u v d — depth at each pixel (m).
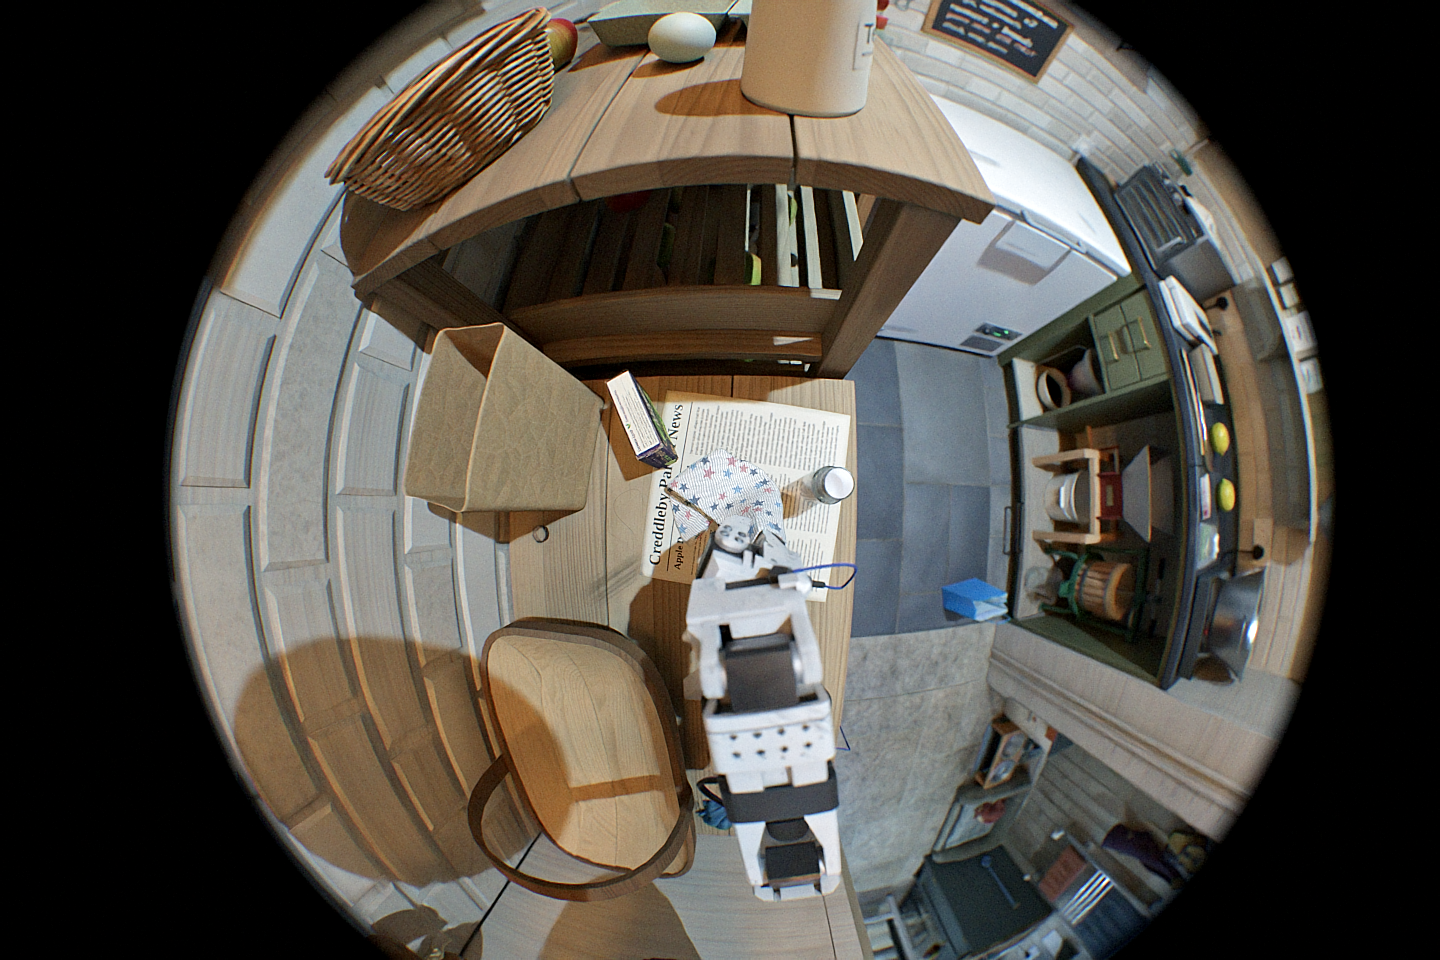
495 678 0.267
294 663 0.063
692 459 0.366
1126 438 0.843
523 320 0.294
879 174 0.106
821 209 0.354
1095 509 0.829
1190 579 0.352
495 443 0.199
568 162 0.102
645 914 0.189
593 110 0.104
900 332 1.179
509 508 0.227
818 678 0.130
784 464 0.367
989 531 1.247
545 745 0.300
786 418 0.369
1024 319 0.889
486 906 0.109
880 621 1.231
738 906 0.219
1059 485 1.037
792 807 0.116
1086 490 1.013
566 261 0.350
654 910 0.198
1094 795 0.613
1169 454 0.583
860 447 1.254
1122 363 0.592
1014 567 1.228
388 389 0.174
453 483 0.235
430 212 0.102
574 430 0.313
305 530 0.097
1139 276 0.421
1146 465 0.578
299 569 0.089
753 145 0.102
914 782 1.199
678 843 0.196
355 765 0.080
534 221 0.291
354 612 0.135
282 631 0.061
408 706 0.167
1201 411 0.350
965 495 1.249
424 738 0.172
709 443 0.368
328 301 0.088
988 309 0.897
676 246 0.351
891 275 0.190
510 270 0.307
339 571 0.128
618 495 0.366
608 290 0.350
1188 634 0.326
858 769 1.204
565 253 0.351
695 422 0.369
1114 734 0.453
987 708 1.214
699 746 0.355
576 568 0.363
